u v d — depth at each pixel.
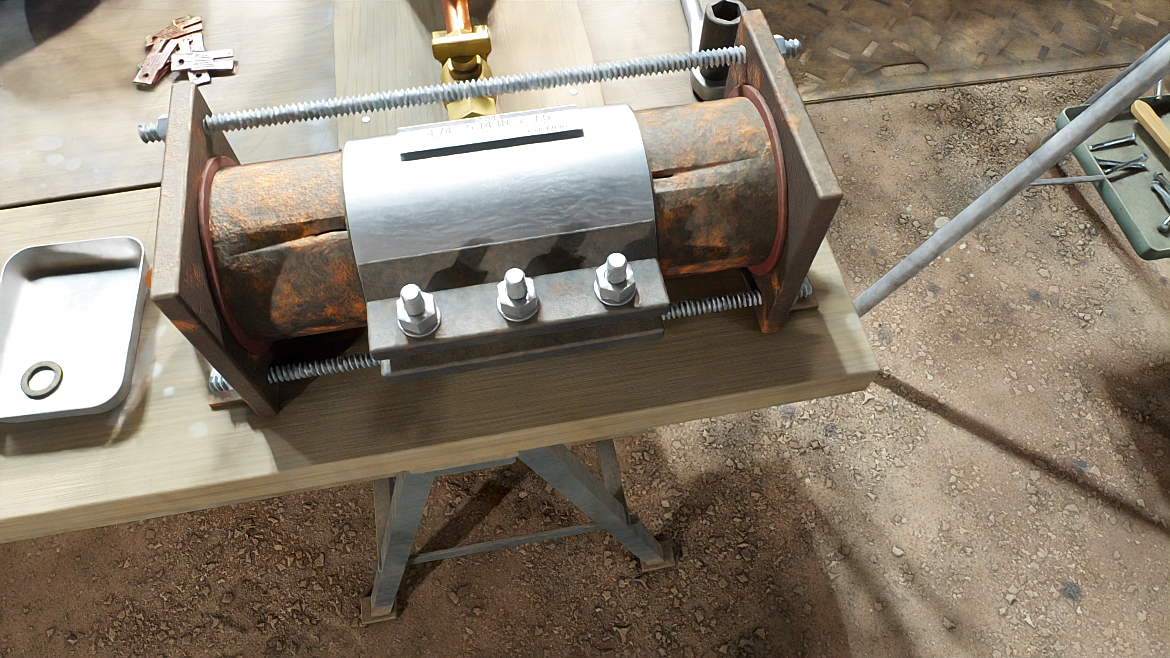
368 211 0.475
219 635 1.299
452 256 0.485
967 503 1.415
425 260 0.484
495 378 0.582
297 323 0.508
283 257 0.478
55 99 0.719
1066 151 1.113
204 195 0.473
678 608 1.326
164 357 0.589
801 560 1.365
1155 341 1.580
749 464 1.451
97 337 0.592
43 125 0.704
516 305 0.469
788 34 2.010
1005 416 1.498
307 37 0.760
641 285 0.495
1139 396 1.520
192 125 0.482
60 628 1.302
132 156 0.686
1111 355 1.564
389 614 1.305
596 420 0.568
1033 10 2.065
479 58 0.620
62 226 0.648
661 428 1.484
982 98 1.912
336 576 1.348
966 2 2.078
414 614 1.318
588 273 0.499
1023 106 1.900
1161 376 1.541
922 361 1.556
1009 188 1.182
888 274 1.391
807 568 1.358
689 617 1.319
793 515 1.404
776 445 1.470
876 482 1.435
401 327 0.474
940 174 1.793
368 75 0.682
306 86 0.728
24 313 0.601
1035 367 1.550
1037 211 1.743
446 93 0.515
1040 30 2.027
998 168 1.803
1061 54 1.983
